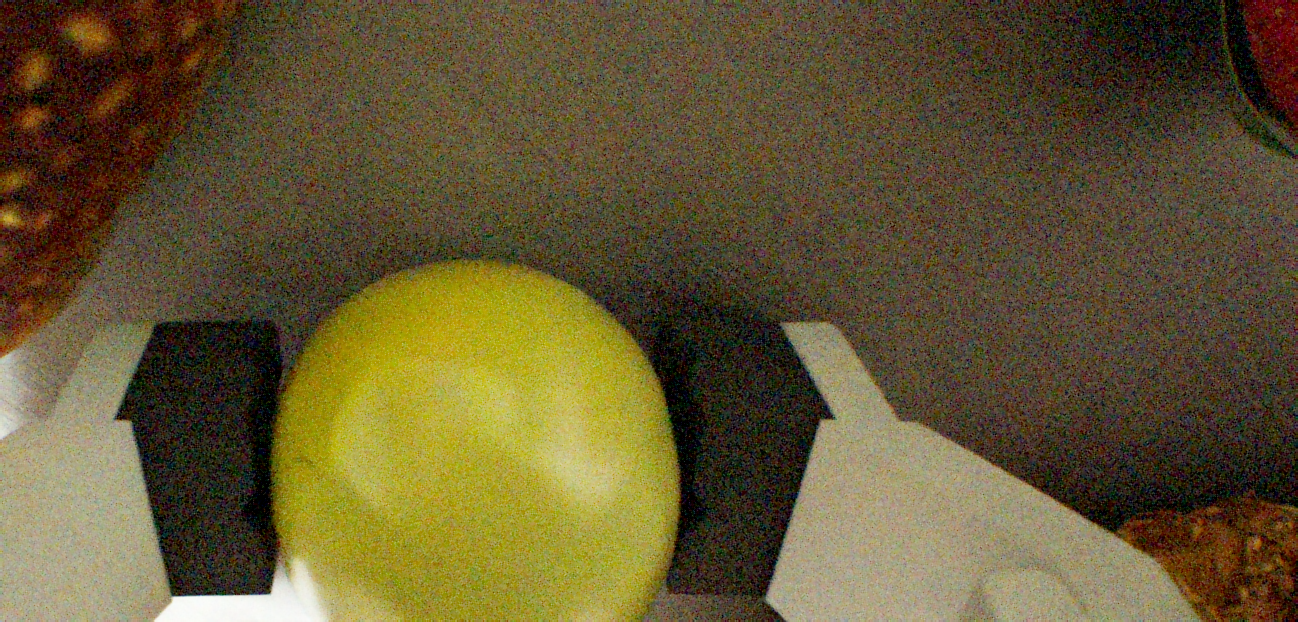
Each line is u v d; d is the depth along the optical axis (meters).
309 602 0.070
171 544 0.076
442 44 0.076
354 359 0.064
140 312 0.090
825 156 0.078
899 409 0.090
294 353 0.091
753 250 0.083
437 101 0.078
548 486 0.061
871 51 0.073
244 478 0.071
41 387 0.094
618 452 0.063
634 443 0.064
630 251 0.084
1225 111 0.072
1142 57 0.071
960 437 0.091
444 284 0.066
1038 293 0.083
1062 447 0.090
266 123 0.080
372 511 0.062
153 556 0.075
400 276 0.070
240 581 0.078
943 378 0.088
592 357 0.064
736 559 0.076
